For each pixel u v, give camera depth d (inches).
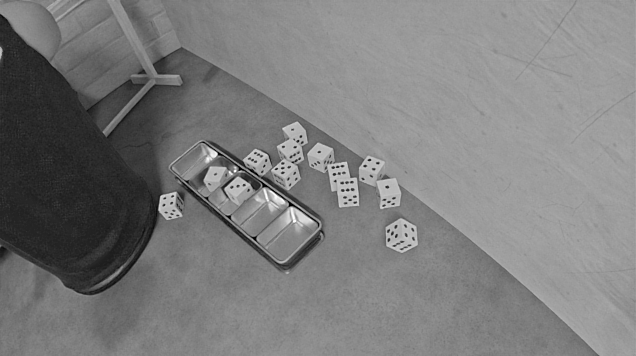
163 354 30.10
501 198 24.72
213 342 30.14
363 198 34.68
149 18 45.30
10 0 28.58
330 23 24.57
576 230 20.51
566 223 20.91
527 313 28.31
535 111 17.23
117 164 28.88
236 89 44.78
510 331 27.87
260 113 41.81
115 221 29.78
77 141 23.31
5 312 34.11
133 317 31.92
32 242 23.74
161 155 40.84
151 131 43.31
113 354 30.54
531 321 27.98
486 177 24.51
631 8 9.24
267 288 31.72
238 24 34.56
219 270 32.99
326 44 27.03
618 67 11.57
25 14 15.16
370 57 24.52
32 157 19.83
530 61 15.17
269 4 27.89
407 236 29.77
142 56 43.24
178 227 35.67
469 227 30.56
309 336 29.56
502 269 30.20
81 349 31.08
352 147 36.88
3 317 33.86
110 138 44.23
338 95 31.64
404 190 34.64
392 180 32.81
